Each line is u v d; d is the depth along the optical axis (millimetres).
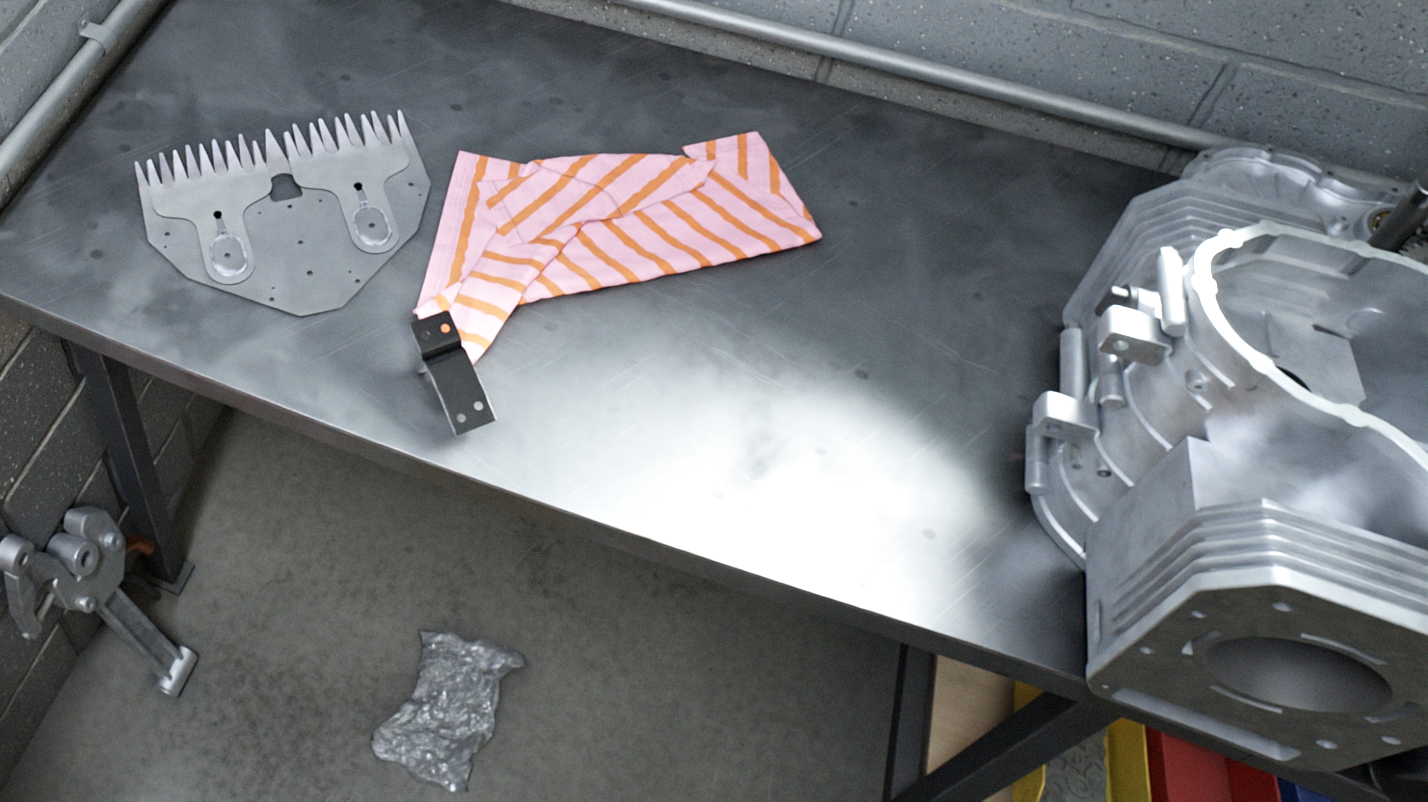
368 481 1989
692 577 1804
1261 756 703
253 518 1948
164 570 1815
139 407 1745
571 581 1820
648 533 913
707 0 1303
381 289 1123
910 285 1074
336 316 1103
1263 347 759
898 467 932
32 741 1668
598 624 1760
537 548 1870
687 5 1290
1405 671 593
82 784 1616
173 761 1639
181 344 1088
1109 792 1325
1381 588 587
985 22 1154
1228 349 676
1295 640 617
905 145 1211
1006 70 1176
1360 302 738
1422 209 824
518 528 1901
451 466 975
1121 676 716
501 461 975
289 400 1036
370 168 1236
